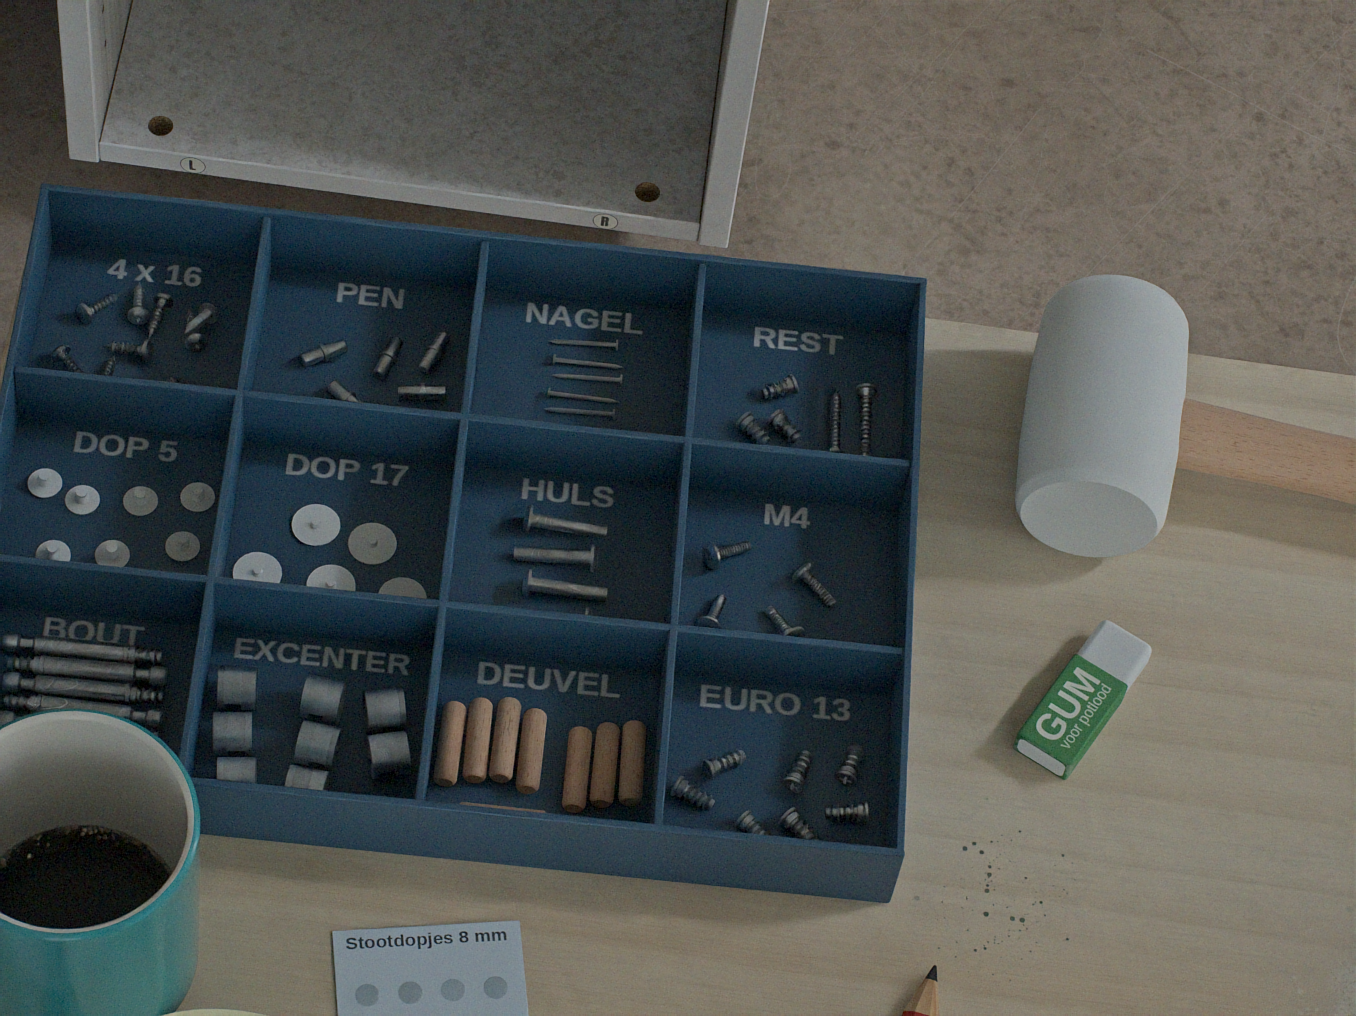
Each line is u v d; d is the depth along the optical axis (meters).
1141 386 1.329
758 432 1.357
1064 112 2.461
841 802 1.286
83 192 1.355
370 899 1.256
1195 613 1.344
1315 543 1.364
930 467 1.367
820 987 1.253
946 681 1.320
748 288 1.376
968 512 1.358
